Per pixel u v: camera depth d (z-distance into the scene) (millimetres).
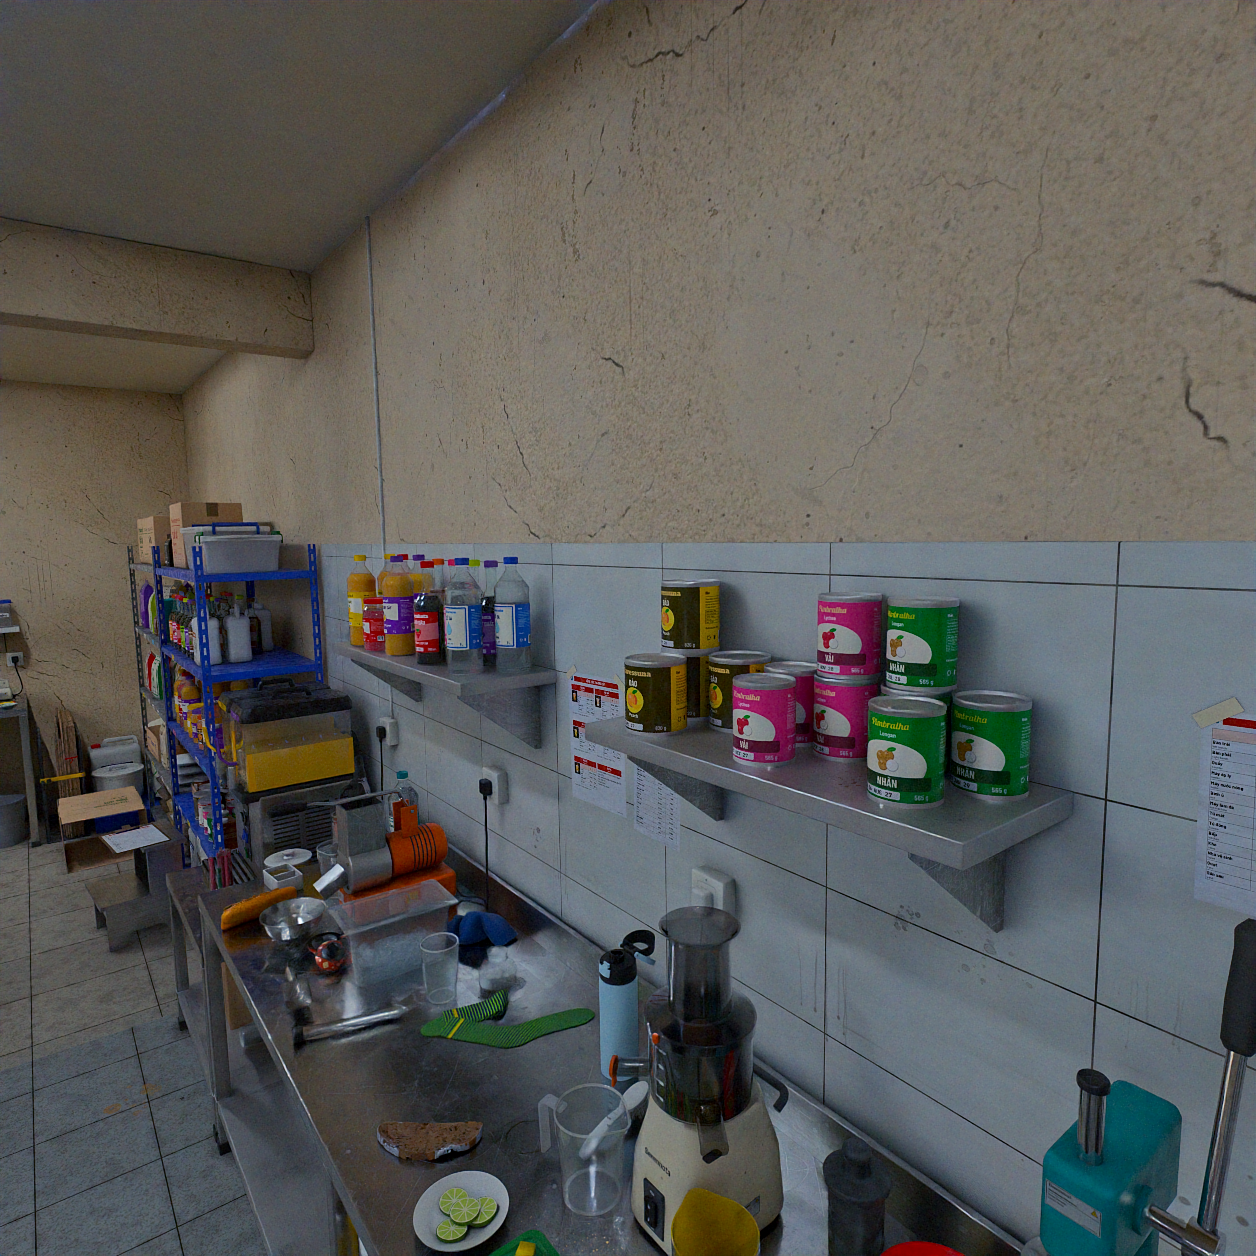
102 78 1776
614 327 1585
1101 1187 666
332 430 3027
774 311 1254
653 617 1553
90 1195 2204
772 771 1046
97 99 1859
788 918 1330
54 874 4351
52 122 1957
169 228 2630
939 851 818
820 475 1208
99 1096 2598
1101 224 875
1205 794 836
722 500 1381
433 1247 1112
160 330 2799
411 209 2302
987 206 974
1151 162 833
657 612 1542
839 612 1071
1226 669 813
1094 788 925
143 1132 2436
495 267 1942
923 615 976
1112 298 873
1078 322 902
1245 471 791
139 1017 3027
